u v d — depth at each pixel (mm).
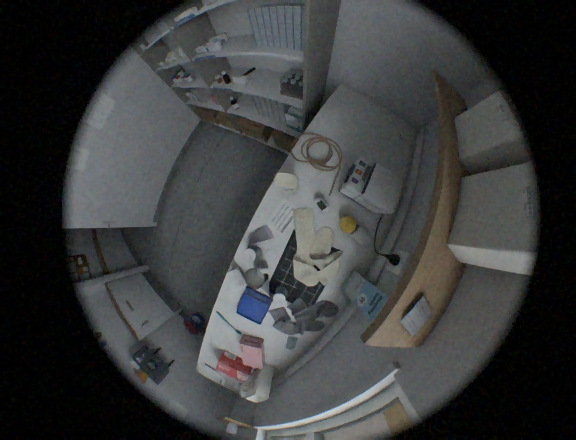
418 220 389
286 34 245
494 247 55
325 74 519
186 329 1140
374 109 556
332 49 371
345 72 486
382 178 402
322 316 512
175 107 908
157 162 1089
